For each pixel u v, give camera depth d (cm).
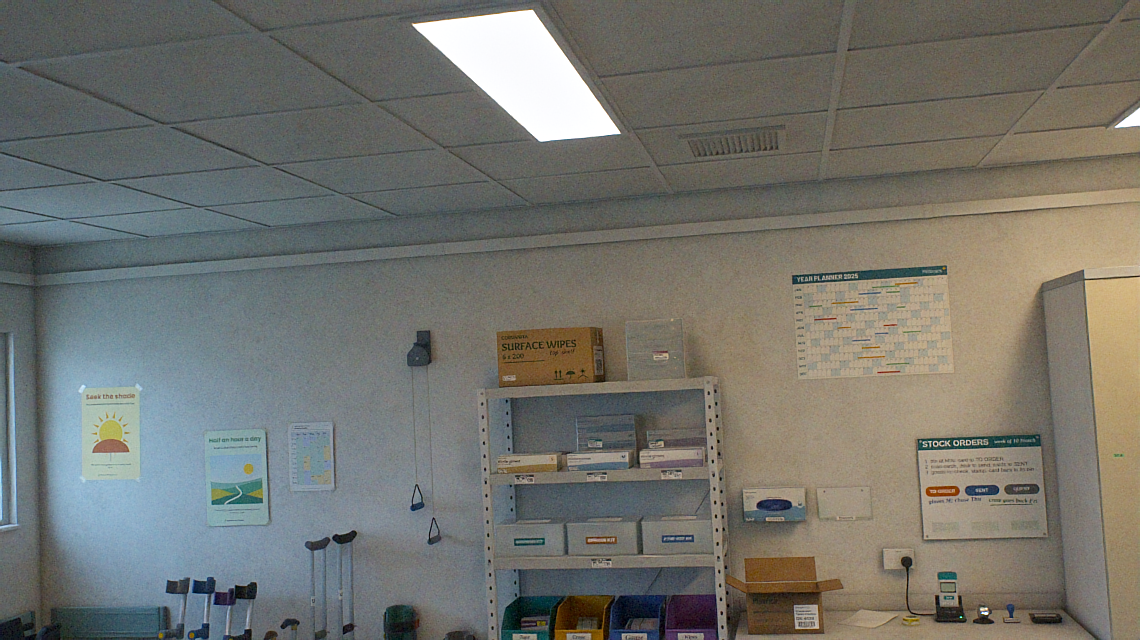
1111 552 351.2
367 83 265.6
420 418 464.1
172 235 490.2
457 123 310.7
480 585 455.2
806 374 431.9
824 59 265.0
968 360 419.9
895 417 424.4
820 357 431.2
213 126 300.0
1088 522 370.3
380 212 458.9
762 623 391.9
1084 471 371.3
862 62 269.3
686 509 439.2
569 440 450.4
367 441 468.5
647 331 410.0
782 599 391.3
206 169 355.7
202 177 368.1
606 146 351.4
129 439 491.7
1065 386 389.7
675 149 361.6
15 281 489.7
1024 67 281.6
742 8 224.9
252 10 211.5
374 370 469.4
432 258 466.5
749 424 435.7
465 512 458.0
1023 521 411.7
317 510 471.6
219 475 481.4
